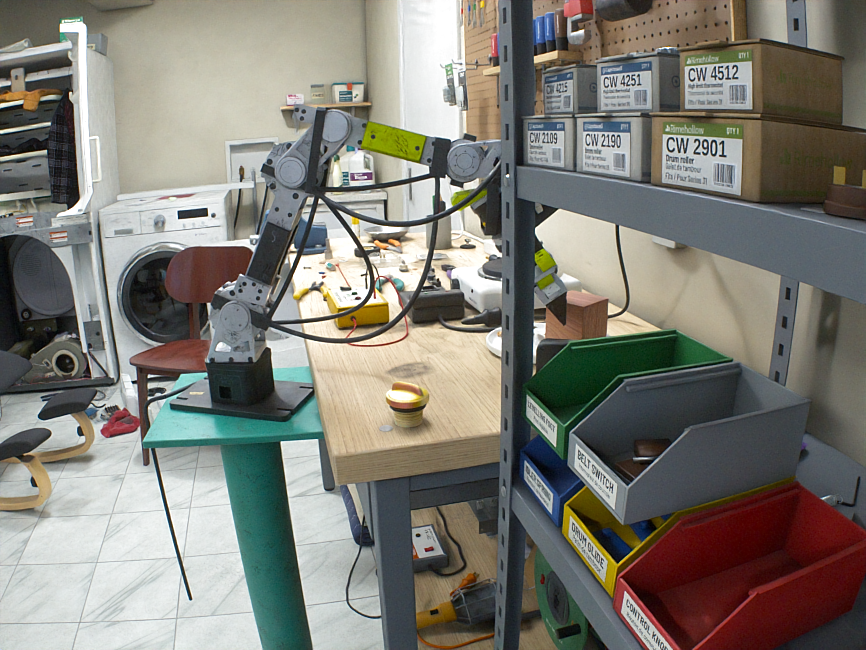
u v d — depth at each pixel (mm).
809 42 689
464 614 1386
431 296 1172
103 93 3257
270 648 1096
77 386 3297
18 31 3327
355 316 1155
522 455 687
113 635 1513
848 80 640
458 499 883
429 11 2436
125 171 3791
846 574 414
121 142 3734
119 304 3128
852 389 699
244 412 927
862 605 442
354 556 1934
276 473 1010
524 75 604
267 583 1044
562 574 570
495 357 1000
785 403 530
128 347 3257
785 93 308
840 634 416
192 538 2000
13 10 3276
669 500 483
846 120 657
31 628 1485
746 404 586
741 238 306
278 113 3950
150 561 1861
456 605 1391
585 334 961
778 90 306
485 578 1516
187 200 3180
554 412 676
